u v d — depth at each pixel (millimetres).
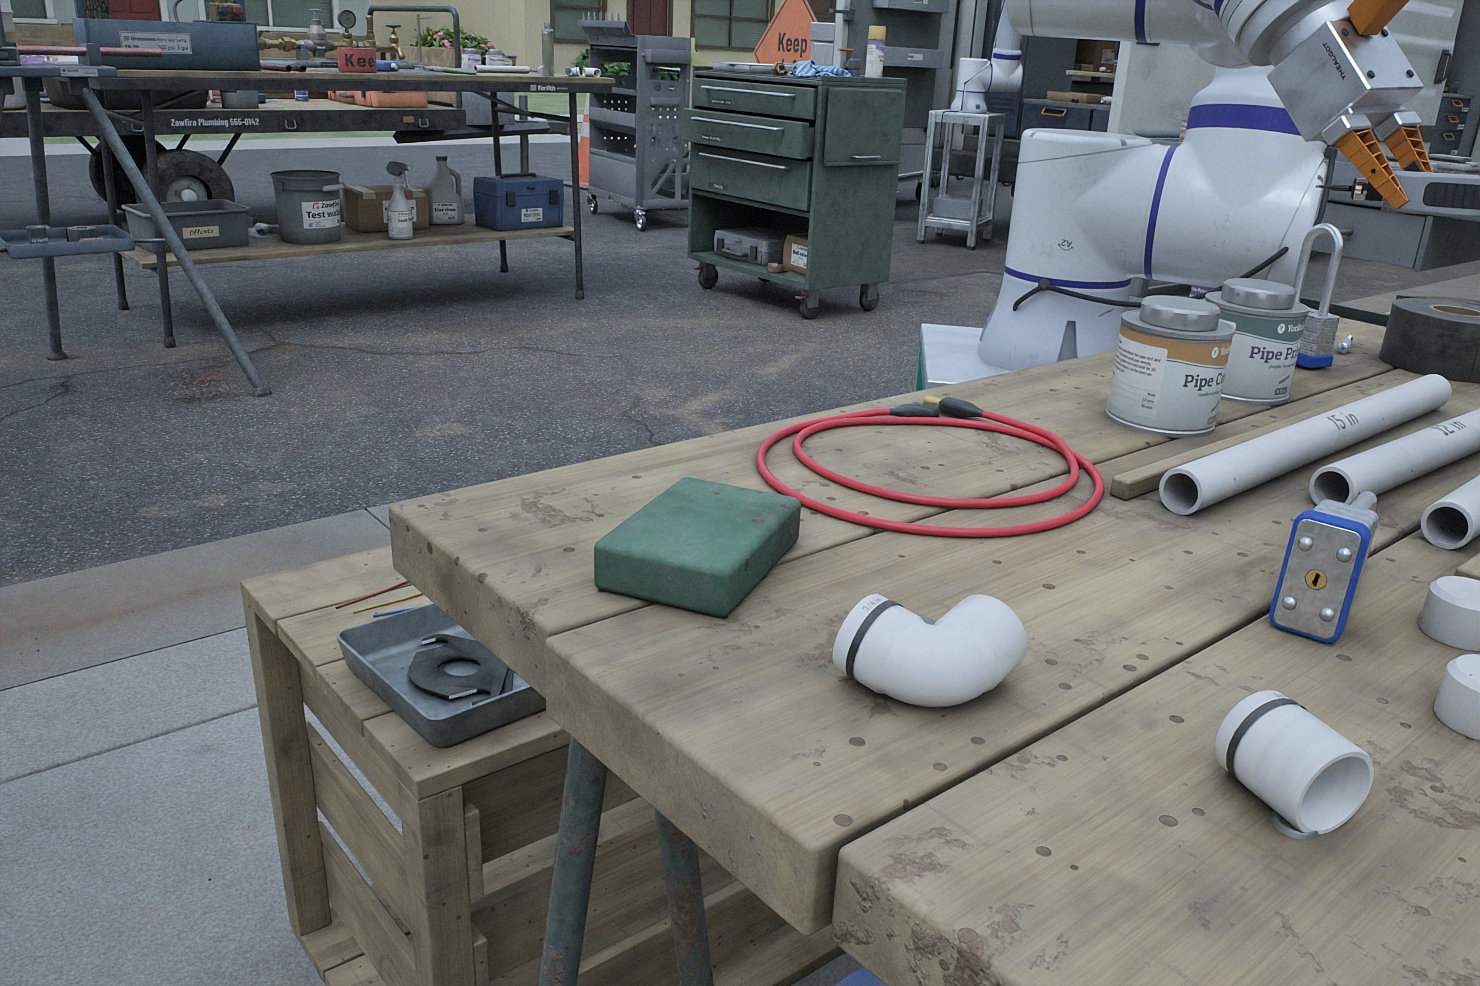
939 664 412
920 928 328
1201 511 631
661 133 6272
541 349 3886
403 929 1313
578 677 446
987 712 427
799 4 8378
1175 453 724
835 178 4286
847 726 413
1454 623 490
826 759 393
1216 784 390
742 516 528
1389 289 5972
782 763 390
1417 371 961
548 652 462
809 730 410
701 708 420
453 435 3024
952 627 423
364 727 928
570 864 703
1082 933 320
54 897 1351
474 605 524
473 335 4020
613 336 4102
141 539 2330
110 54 2947
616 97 6726
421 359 3698
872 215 4475
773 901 373
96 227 3089
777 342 4140
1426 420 828
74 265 4836
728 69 4549
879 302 4891
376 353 3741
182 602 2097
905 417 748
